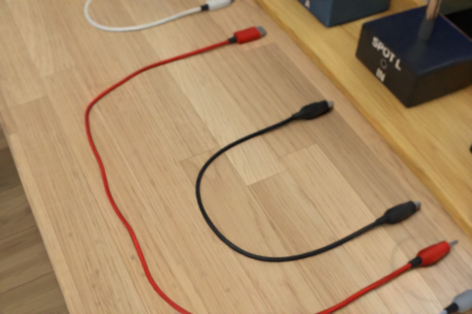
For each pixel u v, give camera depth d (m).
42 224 0.441
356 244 0.427
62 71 0.544
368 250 0.424
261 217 0.441
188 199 0.452
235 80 0.531
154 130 0.495
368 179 0.462
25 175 0.469
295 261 0.419
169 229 0.436
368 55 0.508
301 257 0.417
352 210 0.444
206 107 0.511
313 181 0.461
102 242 0.430
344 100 0.515
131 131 0.495
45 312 1.429
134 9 0.601
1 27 0.590
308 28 0.558
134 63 0.548
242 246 0.427
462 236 0.430
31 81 0.537
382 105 0.494
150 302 0.402
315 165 0.471
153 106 0.513
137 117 0.505
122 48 0.562
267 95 0.519
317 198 0.451
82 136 0.493
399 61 0.471
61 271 0.417
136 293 0.406
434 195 0.449
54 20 0.593
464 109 0.492
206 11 0.596
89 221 0.442
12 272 1.496
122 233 0.435
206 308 0.399
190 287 0.408
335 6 0.535
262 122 0.499
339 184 0.459
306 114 0.491
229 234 0.433
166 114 0.506
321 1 0.542
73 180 0.465
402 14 0.505
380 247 0.425
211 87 0.526
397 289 0.405
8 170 1.697
